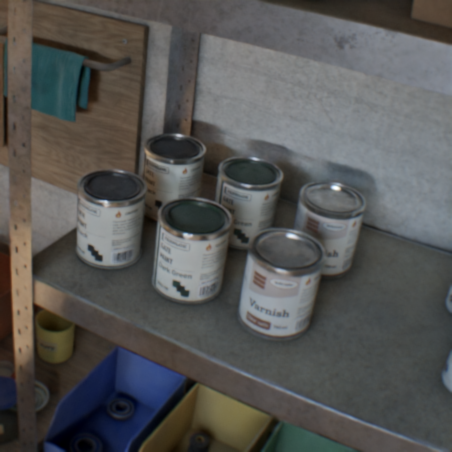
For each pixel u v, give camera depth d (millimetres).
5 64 1379
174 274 922
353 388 792
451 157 1051
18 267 975
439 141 1055
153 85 1323
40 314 1491
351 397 778
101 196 975
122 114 1359
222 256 928
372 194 1145
